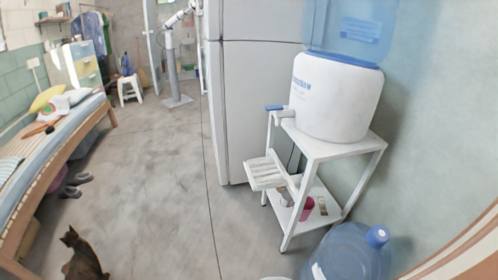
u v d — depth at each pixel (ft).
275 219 3.202
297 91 1.627
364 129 1.570
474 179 0.850
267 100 2.803
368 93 1.304
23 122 2.852
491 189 0.696
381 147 1.682
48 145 2.359
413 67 1.286
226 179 3.571
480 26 0.553
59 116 3.074
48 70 3.694
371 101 1.369
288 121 1.948
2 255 0.800
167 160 4.400
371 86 1.268
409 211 1.531
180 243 2.684
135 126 5.817
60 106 3.349
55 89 3.408
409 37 1.219
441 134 1.142
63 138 2.868
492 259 0.240
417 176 1.434
